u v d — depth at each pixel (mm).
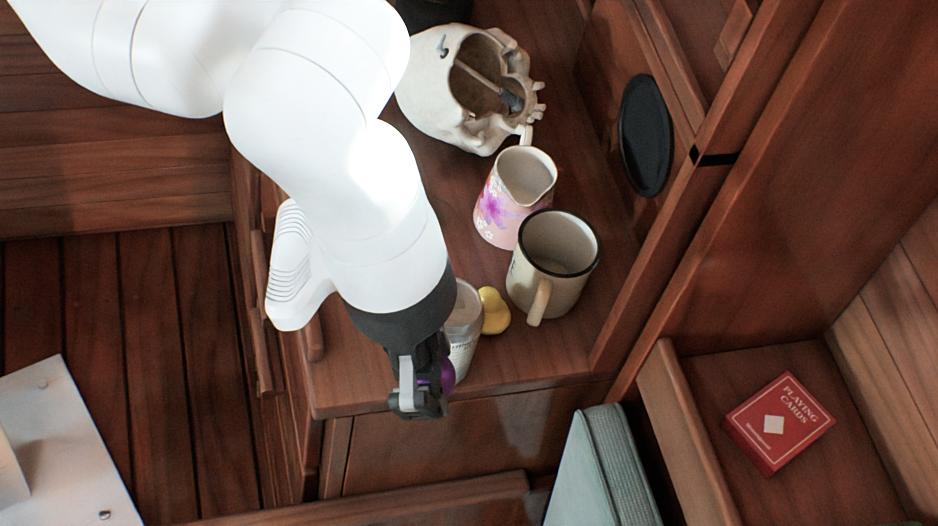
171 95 555
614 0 1237
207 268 2170
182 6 548
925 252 968
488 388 1103
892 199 930
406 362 714
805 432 1038
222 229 2230
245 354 2072
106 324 2060
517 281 1132
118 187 2077
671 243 951
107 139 1964
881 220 956
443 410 800
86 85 590
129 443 1933
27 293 2072
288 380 1316
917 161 888
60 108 1875
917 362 993
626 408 1165
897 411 1028
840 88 780
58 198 2062
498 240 1195
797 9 736
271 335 1392
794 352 1116
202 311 2111
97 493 1857
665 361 1026
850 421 1078
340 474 1191
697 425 988
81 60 572
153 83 554
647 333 1057
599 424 1096
